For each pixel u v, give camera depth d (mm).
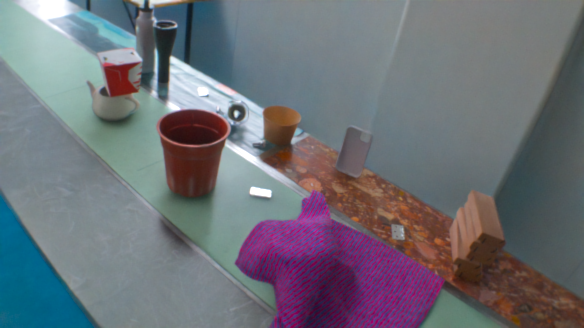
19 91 1211
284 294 745
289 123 1261
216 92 1408
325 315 754
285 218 964
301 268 749
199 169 910
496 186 1650
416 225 1026
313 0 2100
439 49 1597
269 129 1183
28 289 1468
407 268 892
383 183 1148
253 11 2384
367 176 1162
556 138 1579
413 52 1674
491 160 1624
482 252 845
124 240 822
